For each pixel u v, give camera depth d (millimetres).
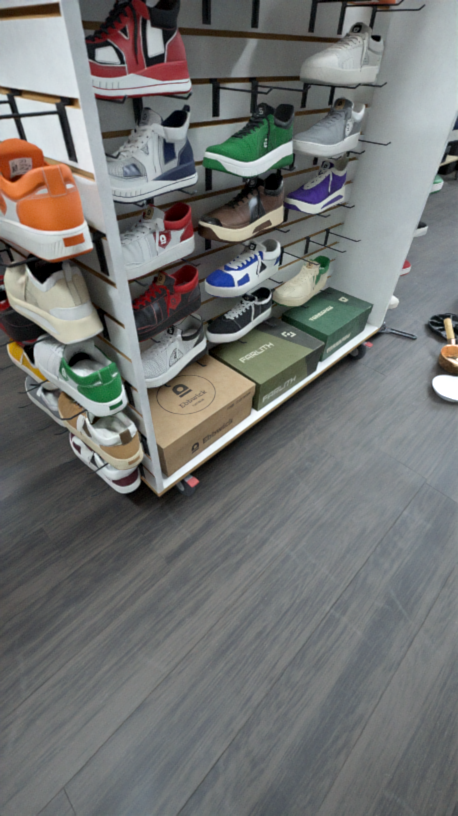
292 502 1165
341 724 781
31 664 847
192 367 1196
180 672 841
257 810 690
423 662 863
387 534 1093
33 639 883
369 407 1486
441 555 1050
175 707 796
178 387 1123
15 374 1596
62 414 874
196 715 787
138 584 978
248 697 811
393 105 1221
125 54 581
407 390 1566
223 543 1064
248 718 785
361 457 1301
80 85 420
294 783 716
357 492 1196
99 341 769
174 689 819
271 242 1146
